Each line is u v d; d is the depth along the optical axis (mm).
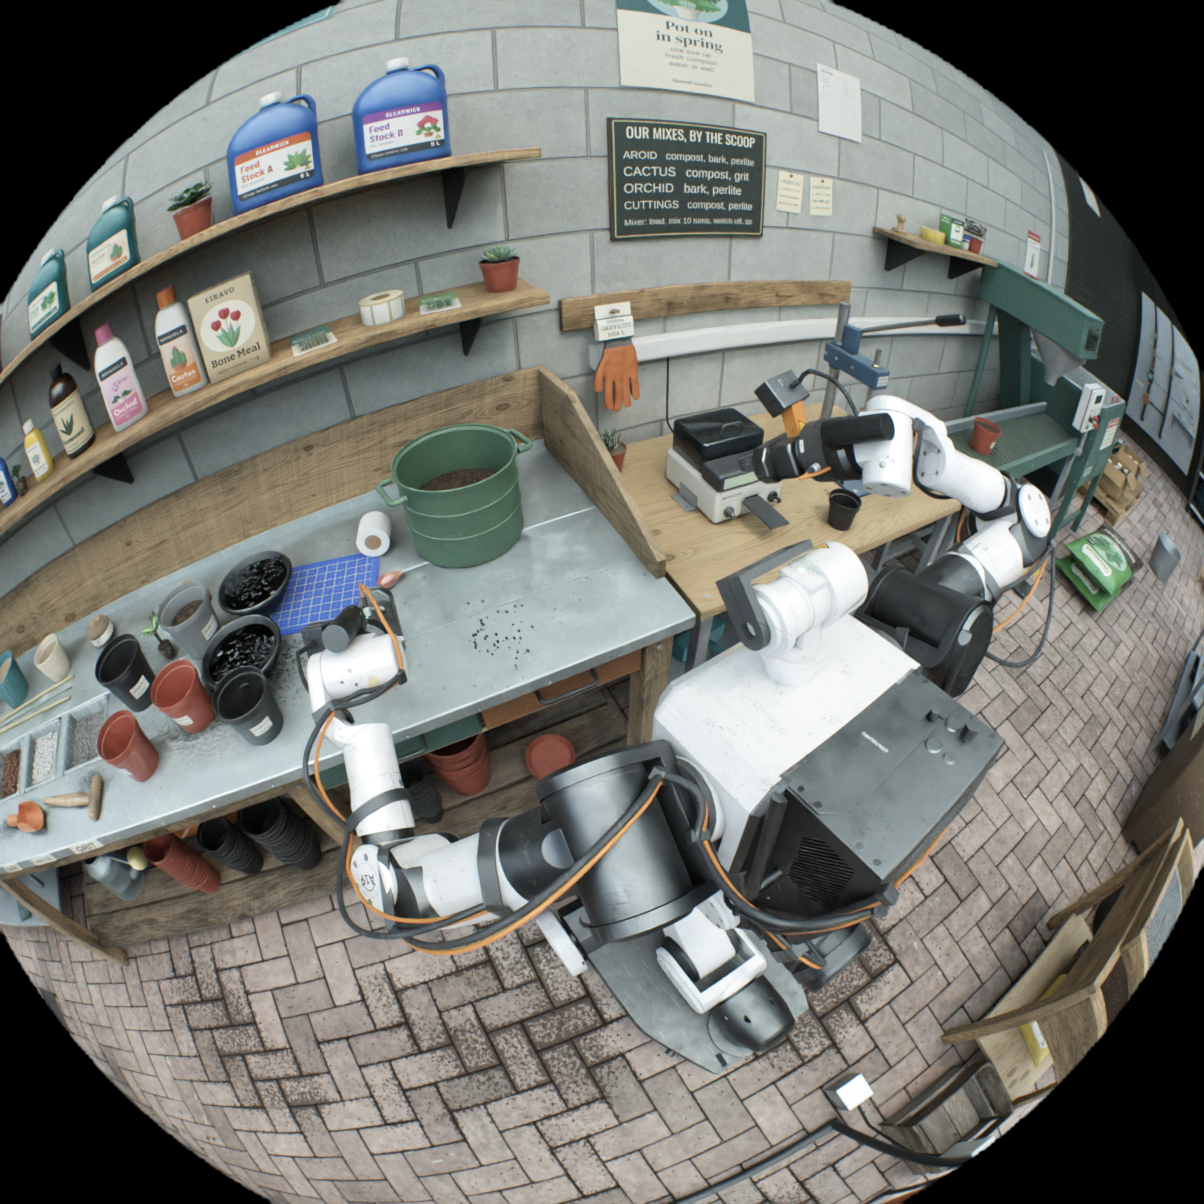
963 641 471
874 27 691
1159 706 1782
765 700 507
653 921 397
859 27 729
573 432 1342
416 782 1462
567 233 1201
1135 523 2834
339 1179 857
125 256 629
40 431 823
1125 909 747
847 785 424
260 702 891
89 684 1047
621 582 1209
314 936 1473
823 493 1547
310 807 1083
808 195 1326
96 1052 819
